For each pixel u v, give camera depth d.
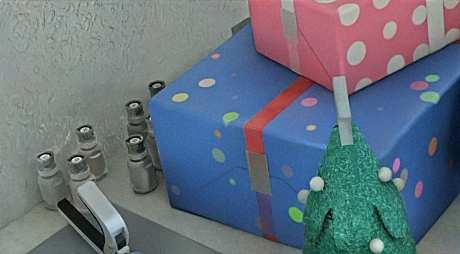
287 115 0.662
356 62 0.661
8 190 0.783
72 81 0.801
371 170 0.541
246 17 0.931
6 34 0.745
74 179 0.744
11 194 0.786
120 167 0.810
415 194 0.655
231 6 0.913
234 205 0.706
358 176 0.538
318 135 0.637
